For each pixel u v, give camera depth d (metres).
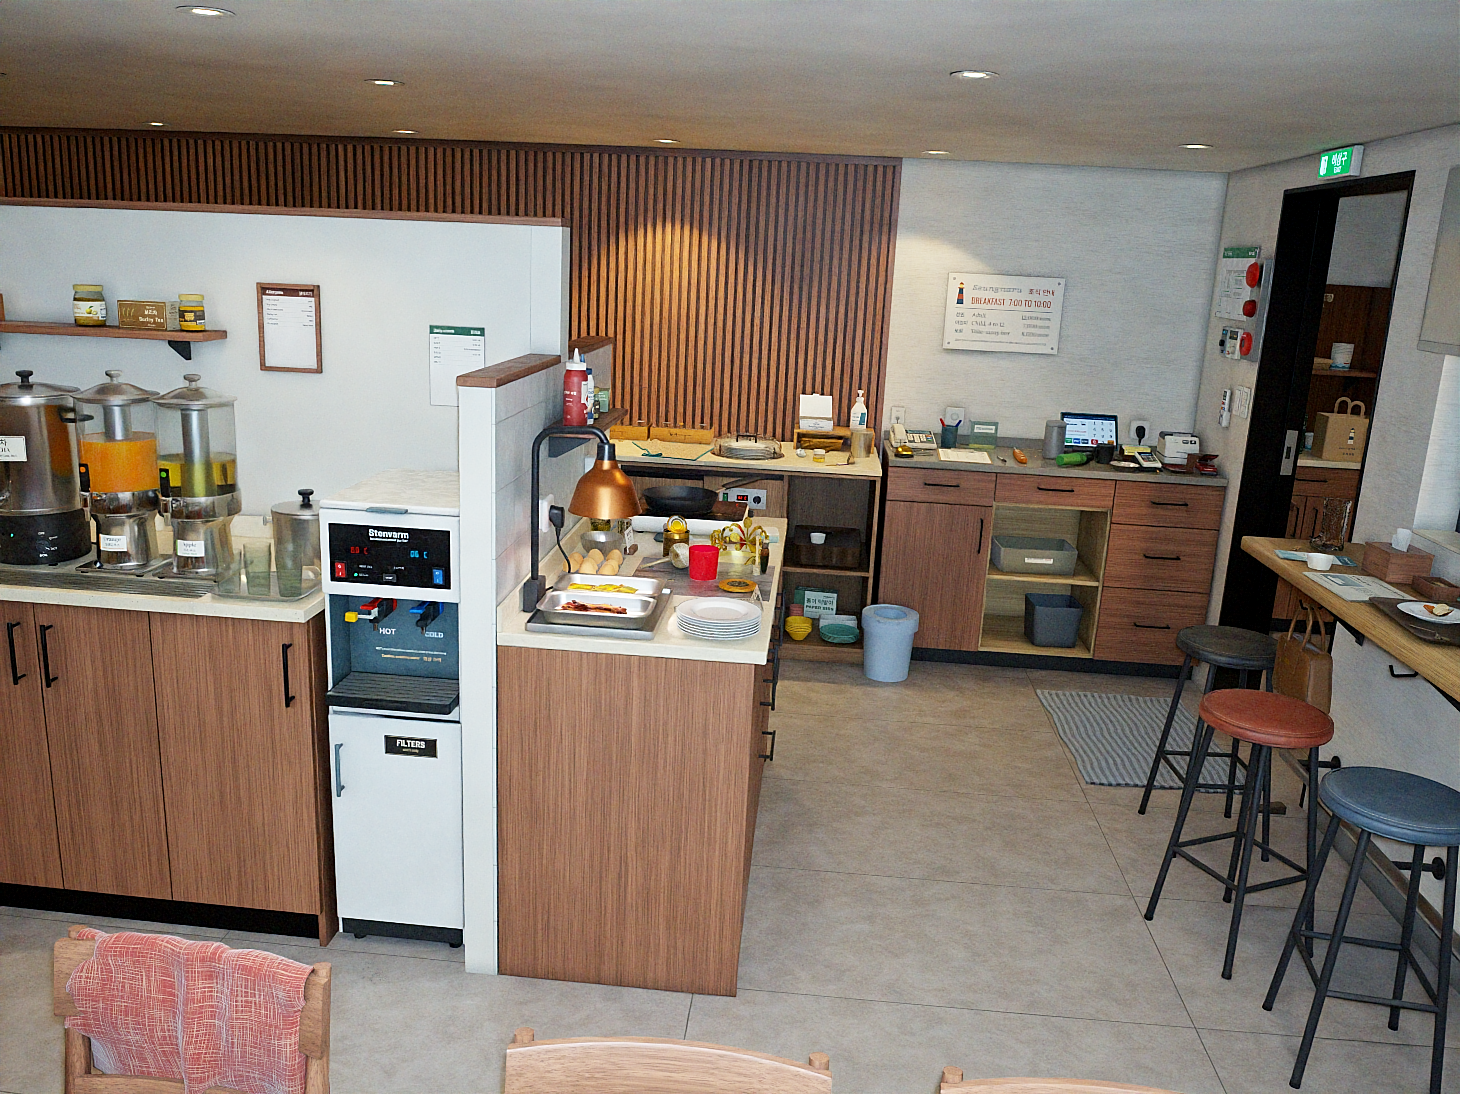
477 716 2.664
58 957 1.551
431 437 3.155
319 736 2.779
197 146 5.449
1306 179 4.227
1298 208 4.421
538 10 2.336
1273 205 4.534
